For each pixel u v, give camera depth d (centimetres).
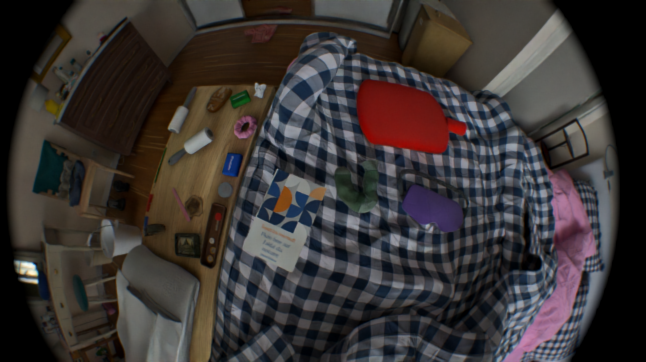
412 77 42.3
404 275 31.1
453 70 89.0
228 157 49.2
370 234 35.2
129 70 62.8
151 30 77.1
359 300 31.0
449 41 62.6
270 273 32.8
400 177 36.0
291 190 33.9
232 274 34.0
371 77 42.7
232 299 32.6
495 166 36.4
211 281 44.5
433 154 38.4
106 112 58.2
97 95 45.1
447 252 33.1
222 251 46.9
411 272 31.5
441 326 22.7
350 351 24.9
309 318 31.0
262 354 25.3
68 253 43.3
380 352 24.5
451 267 31.2
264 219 33.0
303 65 32.0
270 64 115.3
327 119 39.7
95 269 73.6
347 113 40.2
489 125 36.2
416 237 34.4
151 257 39.4
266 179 36.9
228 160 49.0
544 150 50.9
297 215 33.0
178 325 28.7
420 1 63.3
